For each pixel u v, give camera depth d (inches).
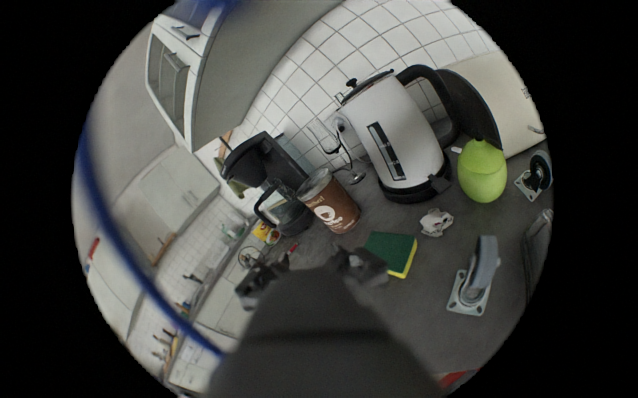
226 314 30.17
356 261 5.53
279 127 23.34
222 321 27.91
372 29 6.73
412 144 6.41
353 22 6.66
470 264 2.32
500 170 2.07
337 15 6.25
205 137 17.49
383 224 9.27
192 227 47.93
